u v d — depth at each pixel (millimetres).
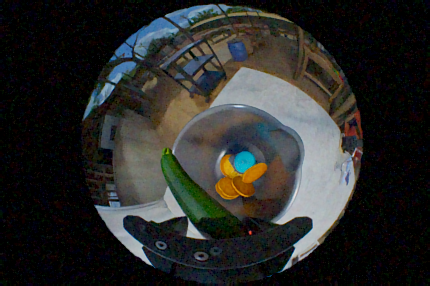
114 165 382
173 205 526
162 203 538
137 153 918
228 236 51
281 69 1087
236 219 75
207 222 64
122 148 679
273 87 376
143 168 816
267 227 53
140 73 7860
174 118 1880
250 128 243
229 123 252
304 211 212
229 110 192
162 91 2558
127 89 1386
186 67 1069
